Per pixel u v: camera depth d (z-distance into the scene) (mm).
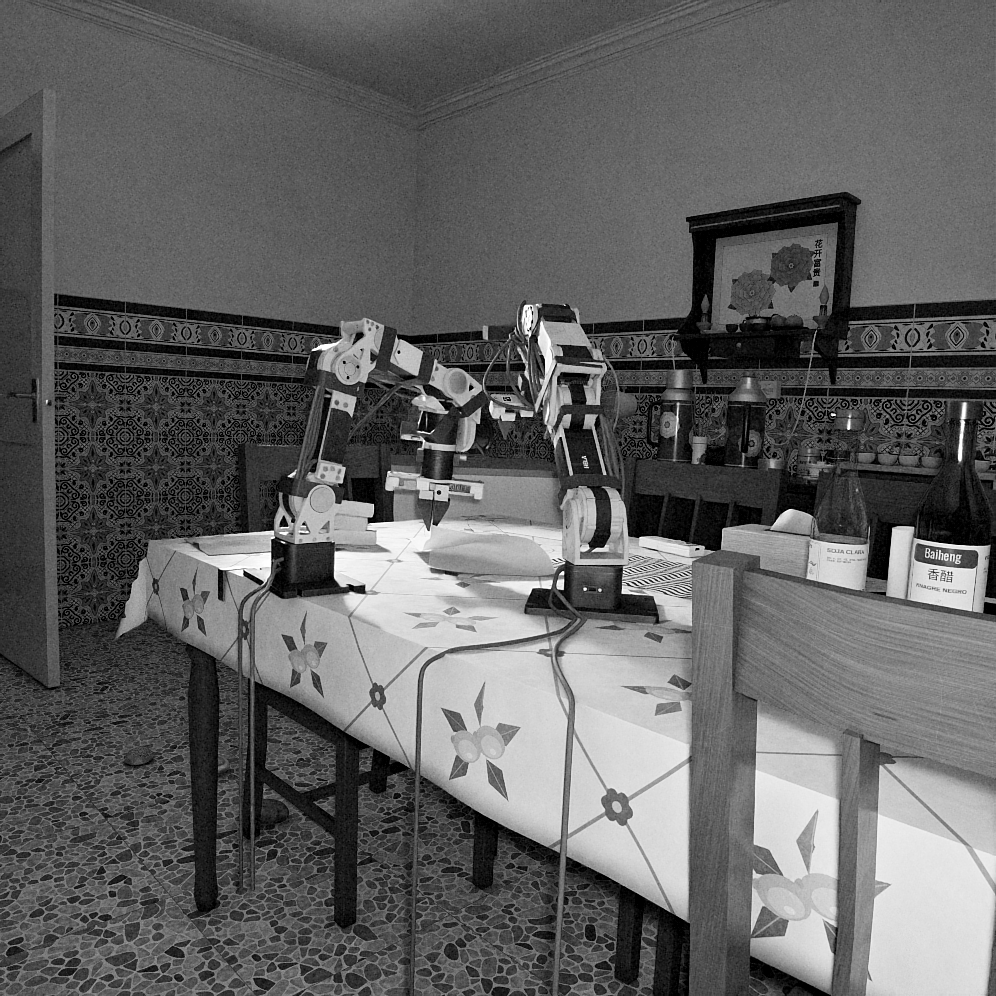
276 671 1149
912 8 2619
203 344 3796
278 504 4166
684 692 784
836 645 452
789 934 588
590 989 1398
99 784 2068
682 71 3277
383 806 2035
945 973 509
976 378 2534
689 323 3187
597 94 3603
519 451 4047
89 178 3371
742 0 3036
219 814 1952
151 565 1488
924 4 2590
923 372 2651
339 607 1063
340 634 1026
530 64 3772
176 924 1521
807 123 2906
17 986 1323
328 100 4118
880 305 2743
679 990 1402
